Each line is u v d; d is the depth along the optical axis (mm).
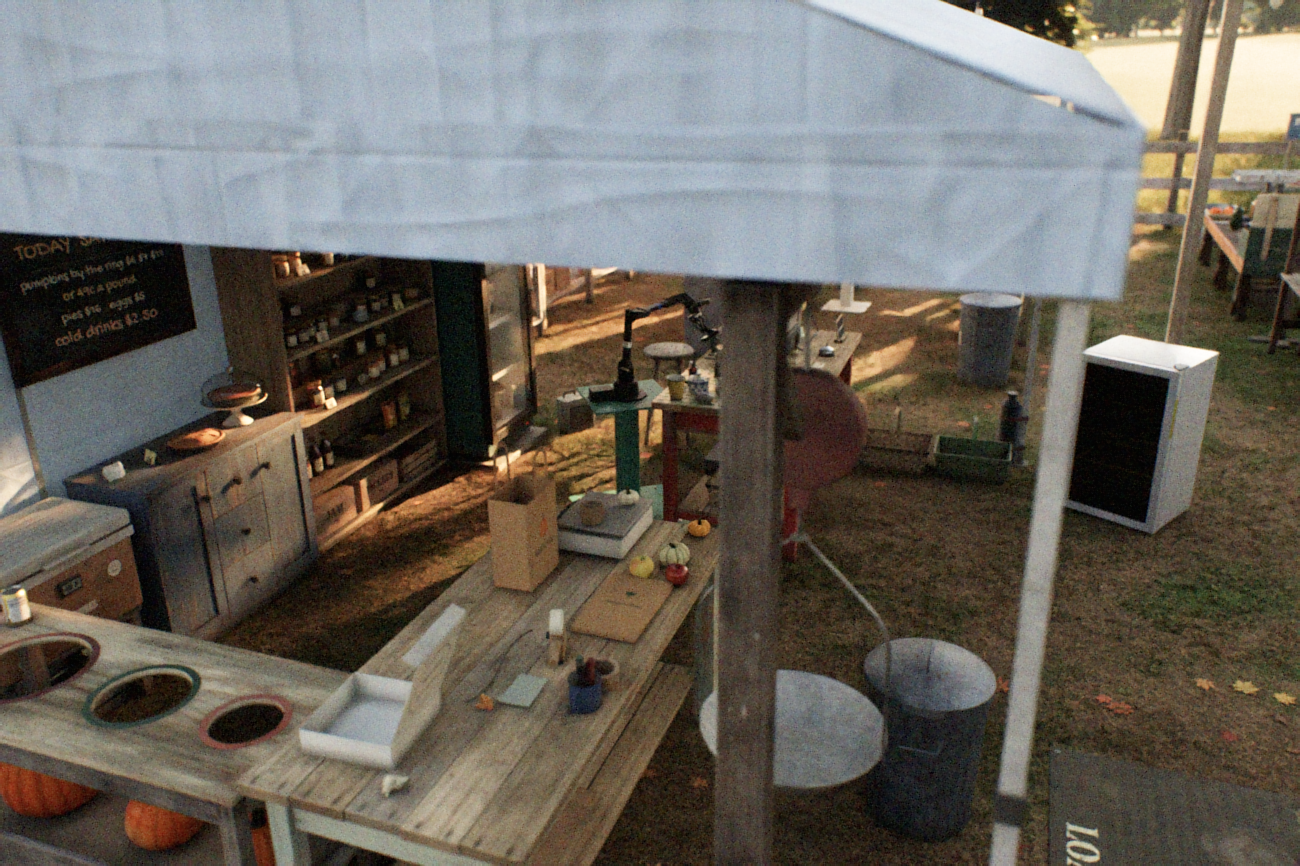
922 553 5036
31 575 3540
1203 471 5889
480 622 3081
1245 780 3482
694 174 1475
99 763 2583
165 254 4452
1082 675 4063
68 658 4079
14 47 1854
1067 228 1320
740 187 1457
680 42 1422
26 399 3961
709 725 2418
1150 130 23436
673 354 6221
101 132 1845
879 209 1397
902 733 3137
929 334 8693
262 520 4590
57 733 2701
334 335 5114
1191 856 3172
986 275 1375
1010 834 1672
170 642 3096
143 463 4226
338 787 2413
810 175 1416
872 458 5997
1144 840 3234
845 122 1377
